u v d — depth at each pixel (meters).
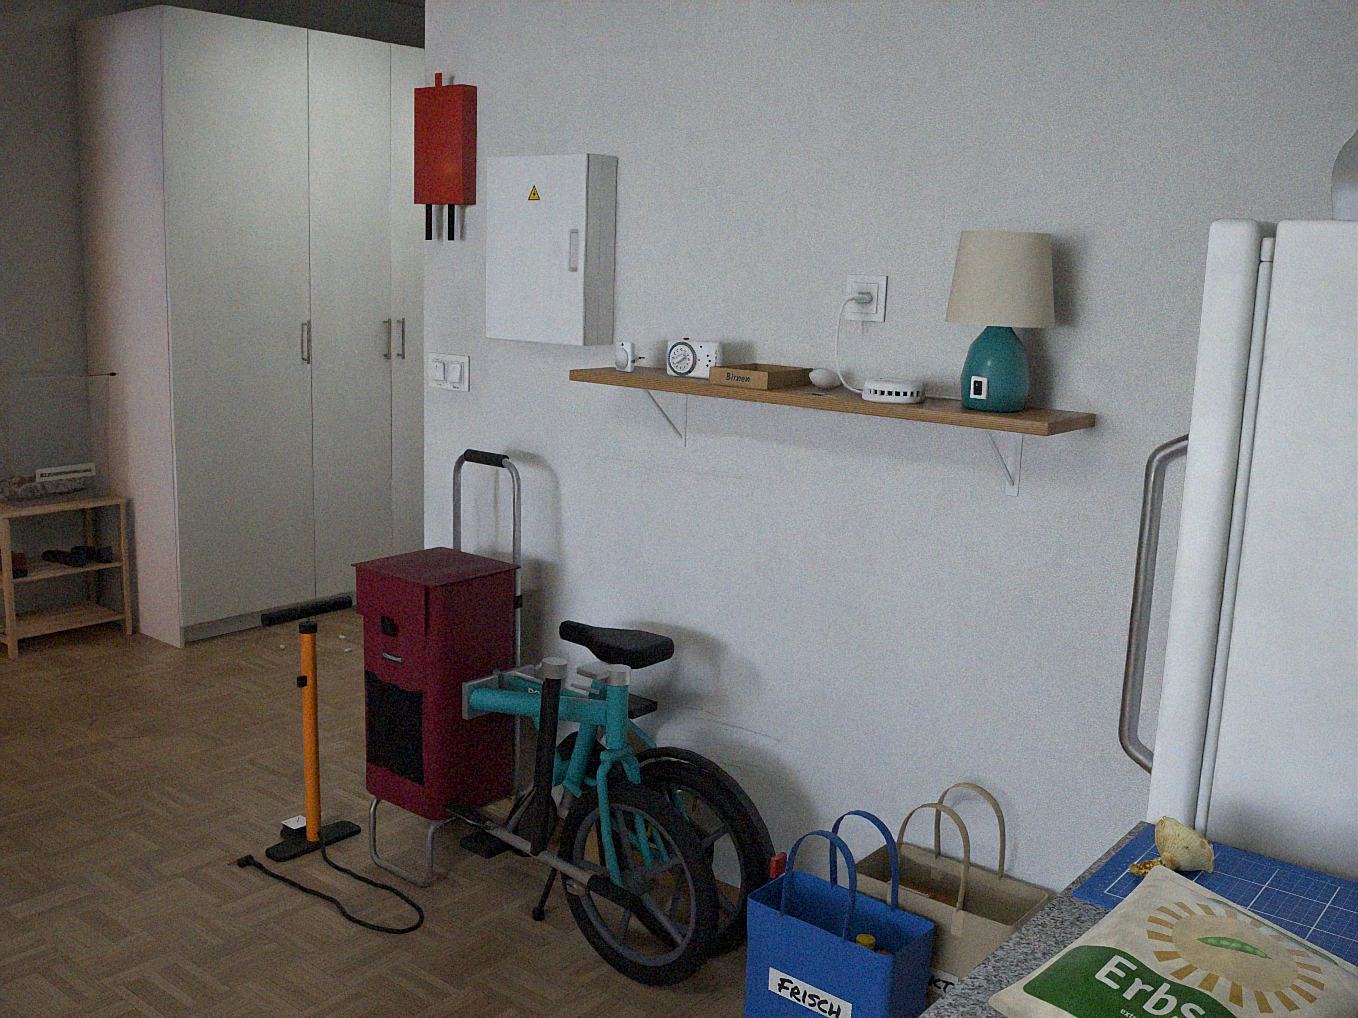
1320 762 1.099
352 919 2.731
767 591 2.676
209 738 3.723
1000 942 2.217
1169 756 1.182
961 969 2.274
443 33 3.064
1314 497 1.076
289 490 4.778
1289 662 1.105
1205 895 0.943
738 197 2.596
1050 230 2.203
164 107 4.181
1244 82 1.975
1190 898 0.912
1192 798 1.179
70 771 3.446
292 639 4.692
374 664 2.888
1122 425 2.168
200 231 4.346
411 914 2.778
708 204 2.645
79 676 4.203
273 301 4.608
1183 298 2.078
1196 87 2.021
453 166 3.033
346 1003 2.435
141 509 4.585
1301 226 1.055
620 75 2.745
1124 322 2.143
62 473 4.427
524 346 3.025
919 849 2.491
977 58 2.243
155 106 4.212
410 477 5.217
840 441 2.520
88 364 4.700
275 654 4.513
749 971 2.363
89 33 4.423
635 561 2.893
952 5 2.259
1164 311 2.100
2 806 3.212
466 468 3.204
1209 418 1.122
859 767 2.588
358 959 2.590
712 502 2.736
